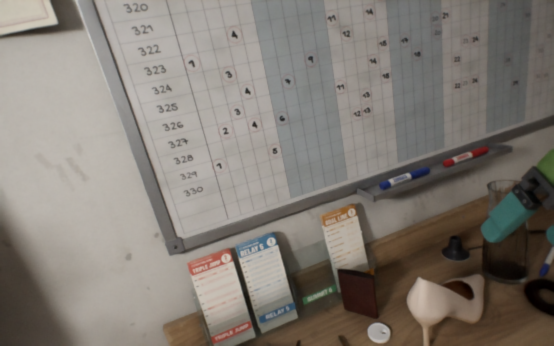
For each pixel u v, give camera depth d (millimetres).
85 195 500
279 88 546
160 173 514
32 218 483
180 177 527
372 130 631
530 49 722
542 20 712
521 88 743
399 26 594
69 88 457
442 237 778
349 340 558
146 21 455
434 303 458
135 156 492
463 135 718
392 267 723
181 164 522
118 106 467
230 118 530
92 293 542
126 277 555
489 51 682
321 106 581
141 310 579
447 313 466
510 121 758
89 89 466
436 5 609
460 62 663
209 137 526
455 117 697
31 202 477
